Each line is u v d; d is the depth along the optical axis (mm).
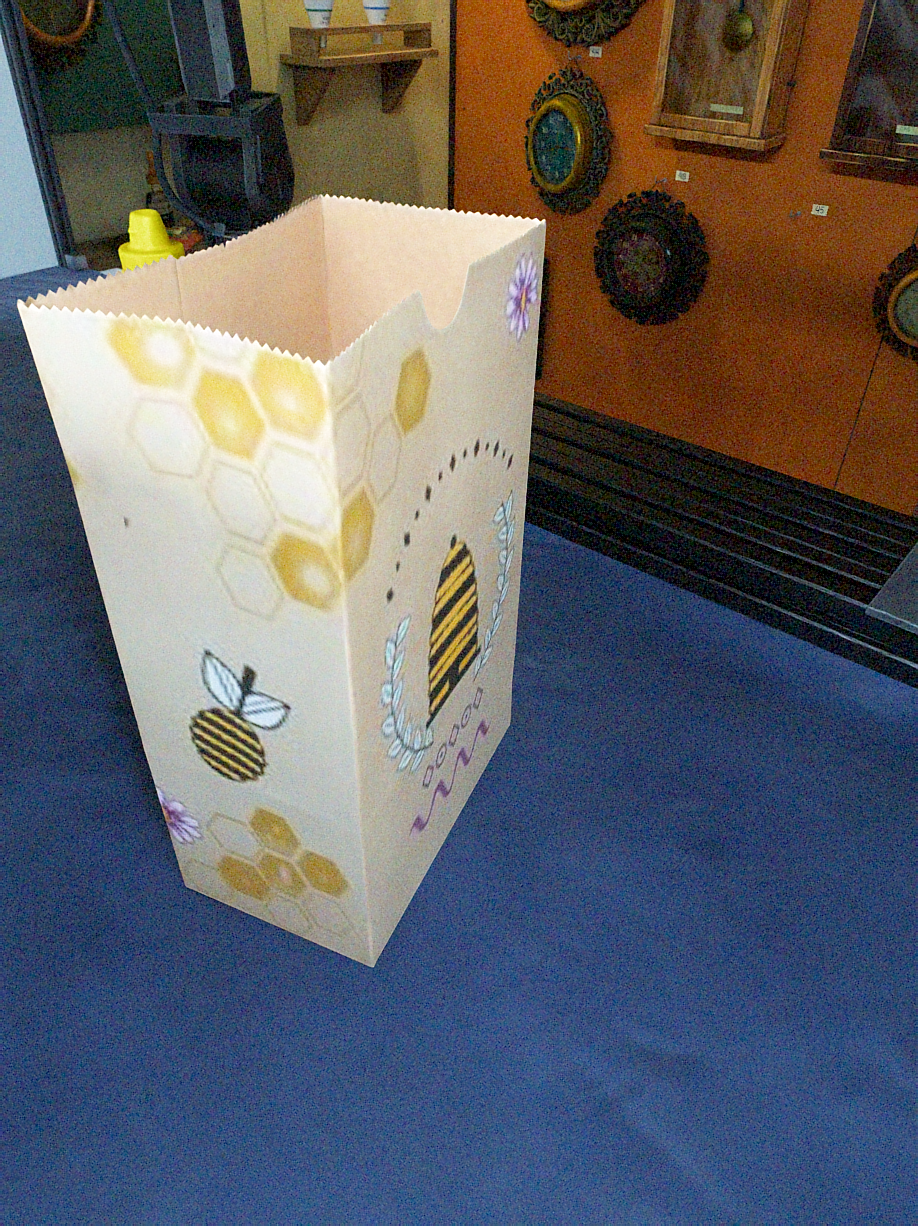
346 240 344
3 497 642
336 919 339
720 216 1864
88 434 247
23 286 1035
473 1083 315
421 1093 312
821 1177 293
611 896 379
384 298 351
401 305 234
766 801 423
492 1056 323
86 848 394
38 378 818
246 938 360
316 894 335
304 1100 310
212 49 657
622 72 1858
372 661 269
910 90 1537
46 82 1431
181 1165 293
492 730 429
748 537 541
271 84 1757
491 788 427
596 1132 303
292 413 212
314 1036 328
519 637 521
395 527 263
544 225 307
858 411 1867
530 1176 292
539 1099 311
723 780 433
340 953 354
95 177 1565
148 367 228
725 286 1927
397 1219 281
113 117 1534
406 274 340
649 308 2051
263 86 1745
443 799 380
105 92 1507
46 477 667
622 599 554
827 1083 318
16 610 534
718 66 1719
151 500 254
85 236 1594
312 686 266
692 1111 309
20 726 455
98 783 425
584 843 401
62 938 358
